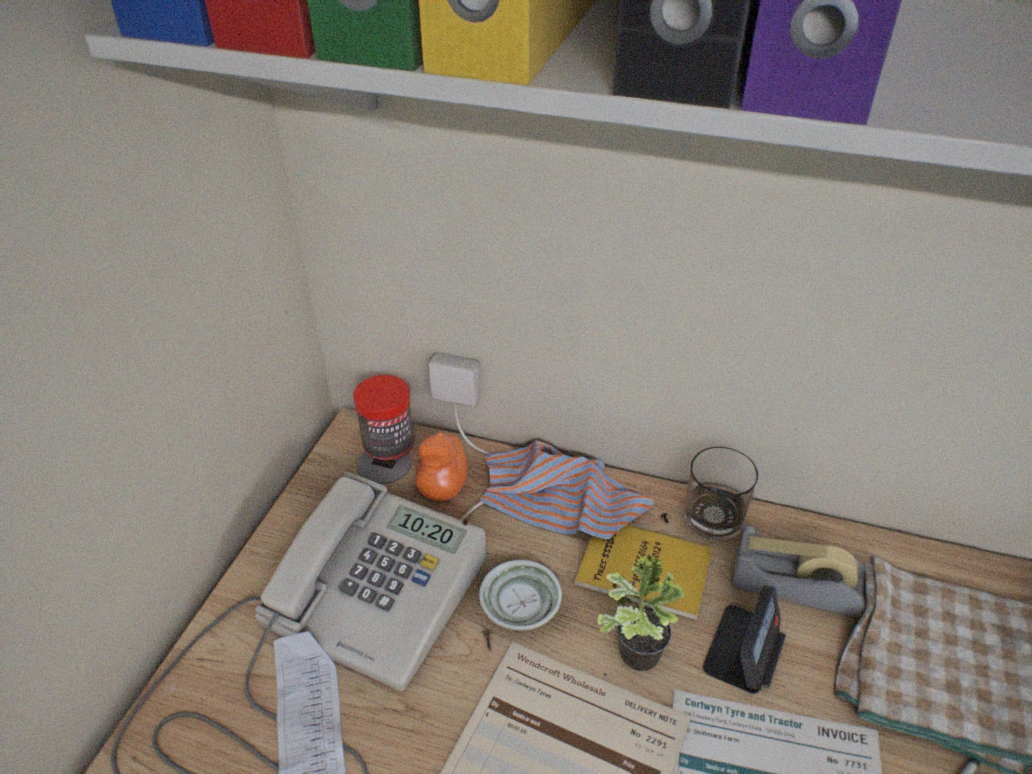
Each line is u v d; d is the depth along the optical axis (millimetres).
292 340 1122
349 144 970
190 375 922
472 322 1085
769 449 1068
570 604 990
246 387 1036
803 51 489
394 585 953
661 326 998
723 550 1049
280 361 1103
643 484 1134
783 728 874
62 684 823
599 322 1022
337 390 1252
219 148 892
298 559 949
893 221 832
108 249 766
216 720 883
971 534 1055
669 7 517
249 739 867
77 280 738
